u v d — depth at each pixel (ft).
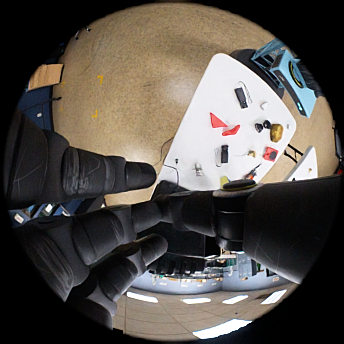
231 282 9.302
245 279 6.989
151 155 4.213
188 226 0.179
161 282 10.065
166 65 2.064
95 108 3.167
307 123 1.383
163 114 3.151
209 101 1.150
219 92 1.035
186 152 1.696
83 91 2.589
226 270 12.641
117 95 2.825
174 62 1.968
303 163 1.091
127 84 2.555
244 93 0.891
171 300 5.954
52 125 3.731
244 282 7.157
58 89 2.122
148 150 4.094
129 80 2.456
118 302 2.643
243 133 1.294
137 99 2.906
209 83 0.988
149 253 0.176
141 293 6.608
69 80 1.985
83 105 3.051
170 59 1.905
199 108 1.242
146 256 0.167
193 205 0.172
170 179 2.108
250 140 1.322
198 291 9.329
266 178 3.737
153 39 1.343
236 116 1.177
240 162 1.592
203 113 1.274
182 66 2.034
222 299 5.015
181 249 1.090
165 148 3.919
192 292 9.108
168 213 0.227
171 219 0.228
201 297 7.077
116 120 3.470
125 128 3.646
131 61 1.958
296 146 2.298
